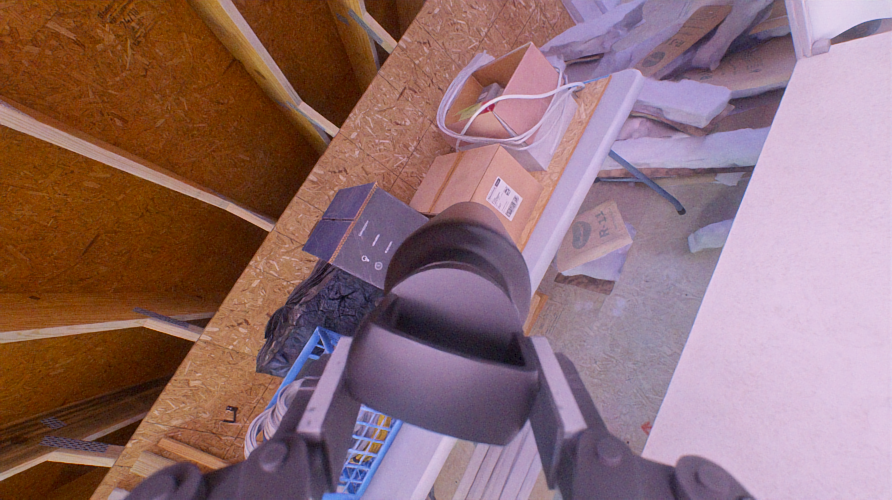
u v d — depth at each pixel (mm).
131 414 1737
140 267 1583
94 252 1346
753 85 1300
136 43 1117
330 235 931
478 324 109
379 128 1883
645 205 1639
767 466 397
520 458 1417
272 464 66
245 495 62
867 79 524
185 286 1931
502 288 111
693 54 1614
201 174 1632
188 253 1820
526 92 1019
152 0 1097
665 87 1419
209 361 1599
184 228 1706
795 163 536
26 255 1138
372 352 85
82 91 1052
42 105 983
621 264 1475
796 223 496
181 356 2241
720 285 525
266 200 2221
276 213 2410
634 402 1251
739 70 1404
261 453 70
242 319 1649
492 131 1044
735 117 1422
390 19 2482
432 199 1085
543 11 2398
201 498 64
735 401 445
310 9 1730
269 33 1576
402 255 153
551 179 1071
